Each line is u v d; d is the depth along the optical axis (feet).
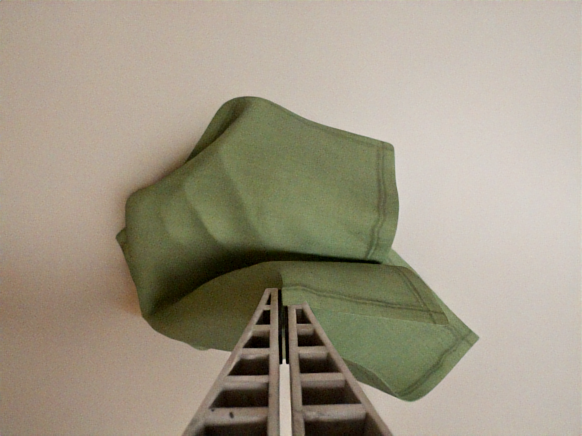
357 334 0.895
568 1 0.837
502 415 0.932
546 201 0.881
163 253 0.729
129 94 0.830
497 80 0.850
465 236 0.884
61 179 0.844
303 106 0.844
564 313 0.910
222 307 0.636
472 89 0.850
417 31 0.834
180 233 0.706
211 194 0.686
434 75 0.845
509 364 0.919
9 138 0.832
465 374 0.918
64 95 0.826
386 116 0.851
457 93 0.850
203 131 0.843
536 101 0.857
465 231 0.882
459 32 0.837
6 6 0.804
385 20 0.830
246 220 0.672
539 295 0.903
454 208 0.876
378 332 0.896
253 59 0.830
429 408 0.924
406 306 0.554
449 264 0.889
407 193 0.870
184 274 0.794
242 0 0.817
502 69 0.848
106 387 0.895
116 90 0.828
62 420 0.901
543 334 0.914
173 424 0.909
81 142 0.837
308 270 0.552
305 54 0.833
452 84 0.848
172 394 0.902
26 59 0.816
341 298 0.526
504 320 0.907
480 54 0.843
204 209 0.689
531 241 0.890
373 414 0.342
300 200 0.665
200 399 0.905
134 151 0.843
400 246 0.881
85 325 0.879
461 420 0.930
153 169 0.848
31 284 0.866
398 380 0.874
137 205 0.744
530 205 0.881
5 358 0.881
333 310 0.504
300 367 0.420
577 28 0.843
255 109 0.758
